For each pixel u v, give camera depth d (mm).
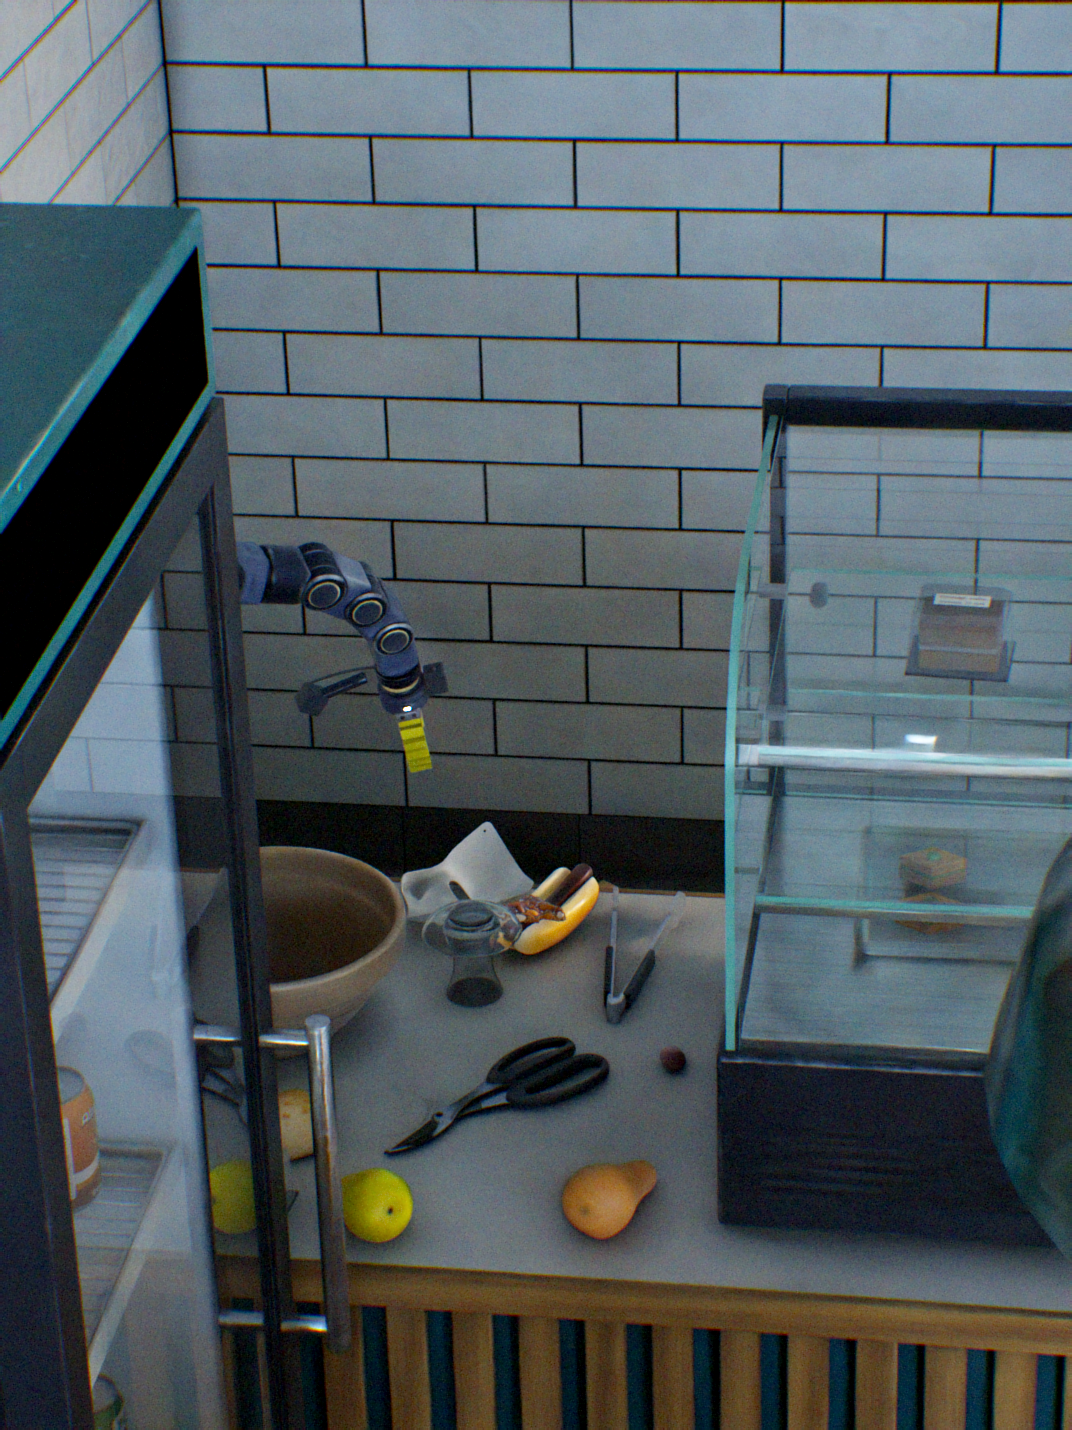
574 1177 3047
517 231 4928
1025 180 4781
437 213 4934
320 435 5131
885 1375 3028
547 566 5180
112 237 2456
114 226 2478
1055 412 3138
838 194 4831
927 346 4922
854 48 4728
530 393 5047
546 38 4786
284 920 3465
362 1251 3055
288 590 3156
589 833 5395
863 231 4851
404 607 5251
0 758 2067
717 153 4829
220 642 2625
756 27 4735
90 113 4517
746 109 4792
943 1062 2943
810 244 4872
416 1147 3198
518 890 3570
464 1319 3069
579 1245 3053
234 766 2682
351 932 3431
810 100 4772
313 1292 3050
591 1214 3031
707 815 5348
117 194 4665
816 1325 2983
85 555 2229
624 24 4760
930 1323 2964
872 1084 2951
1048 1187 1038
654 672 5240
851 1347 3039
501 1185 3139
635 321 4967
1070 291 4849
